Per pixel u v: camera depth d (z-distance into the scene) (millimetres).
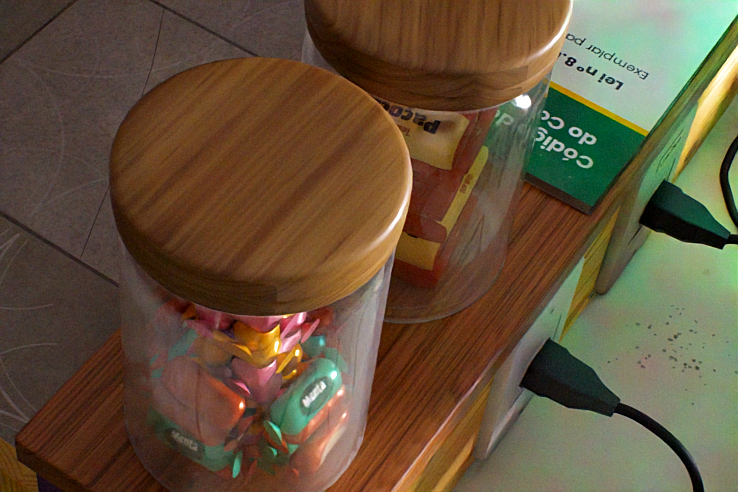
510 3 669
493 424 861
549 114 866
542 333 845
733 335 982
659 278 1005
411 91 648
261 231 578
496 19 662
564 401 854
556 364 858
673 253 1019
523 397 894
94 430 721
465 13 662
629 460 917
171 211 580
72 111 2293
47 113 2286
